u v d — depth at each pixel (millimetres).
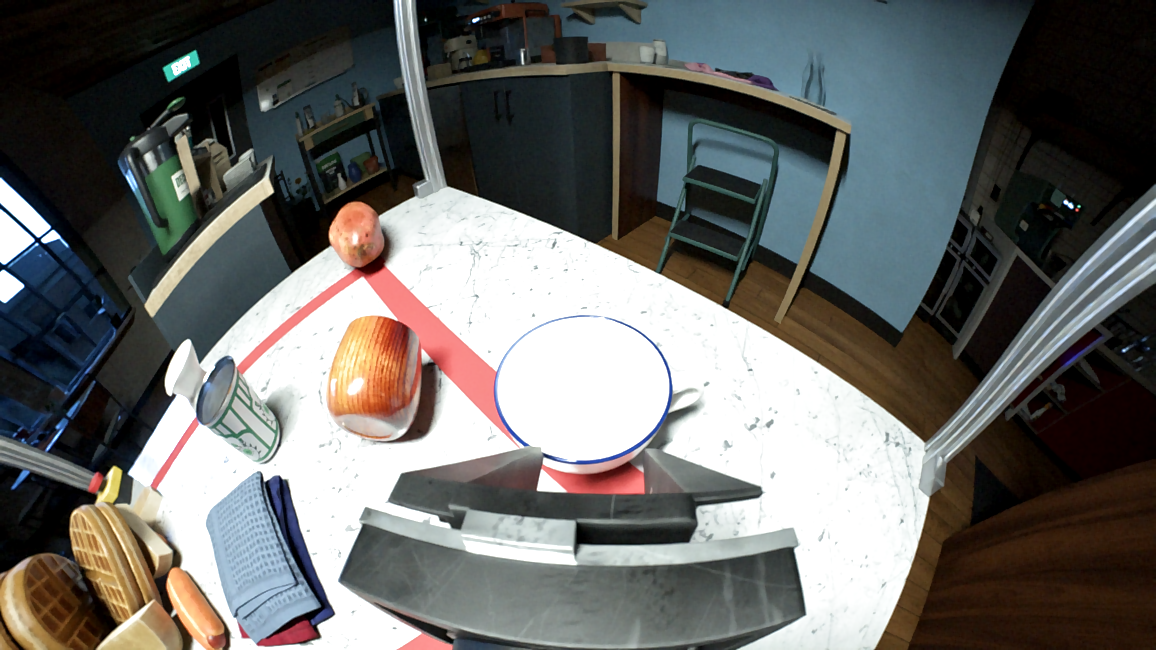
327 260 458
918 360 1092
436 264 413
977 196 665
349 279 411
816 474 208
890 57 407
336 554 179
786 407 253
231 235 389
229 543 122
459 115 1619
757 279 1517
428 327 336
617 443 235
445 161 2034
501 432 256
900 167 729
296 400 277
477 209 509
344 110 2013
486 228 464
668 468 102
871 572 133
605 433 244
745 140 1263
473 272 394
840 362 1151
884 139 720
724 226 1651
